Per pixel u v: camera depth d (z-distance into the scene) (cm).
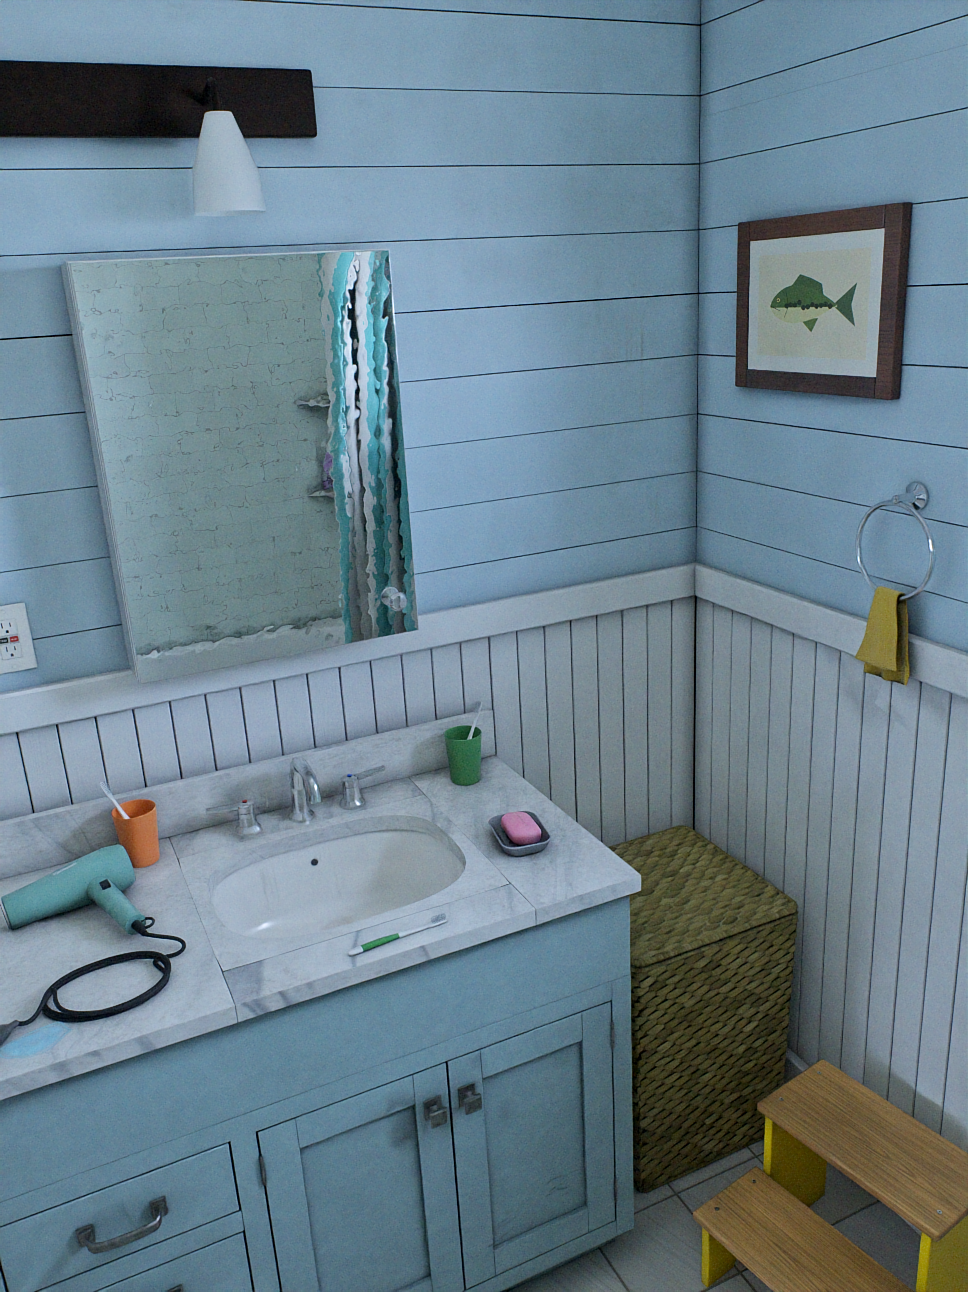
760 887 216.7
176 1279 155.5
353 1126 162.1
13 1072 134.8
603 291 205.2
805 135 180.5
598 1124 185.1
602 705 231.6
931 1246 170.2
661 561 228.2
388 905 196.5
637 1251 203.1
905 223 163.4
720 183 202.4
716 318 210.8
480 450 202.9
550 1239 187.6
